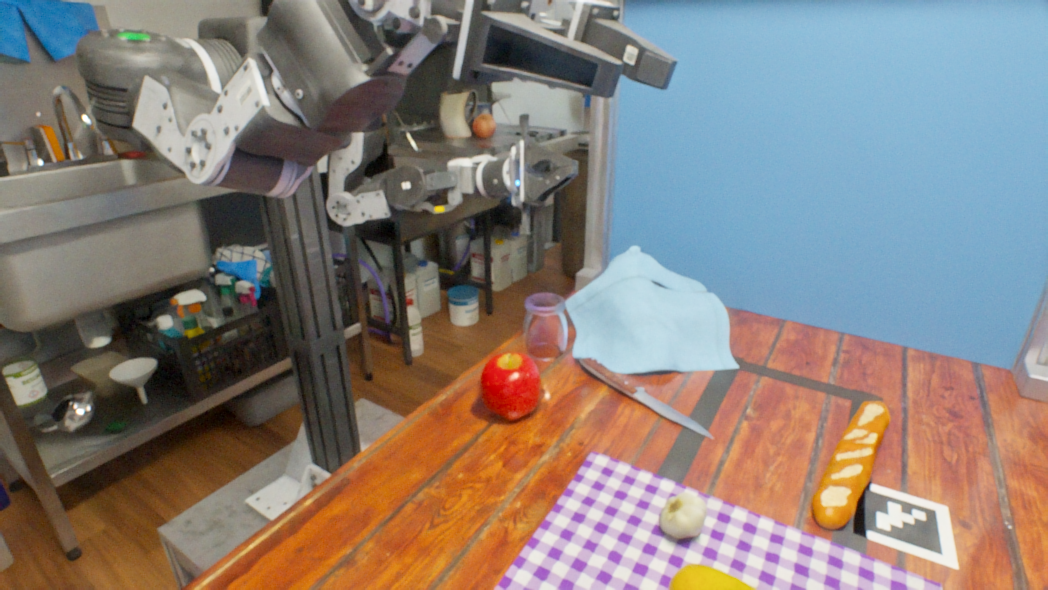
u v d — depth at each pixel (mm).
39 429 1490
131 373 1611
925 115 793
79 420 1483
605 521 585
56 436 1489
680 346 859
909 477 641
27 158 1530
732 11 877
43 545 1483
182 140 493
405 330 2216
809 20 828
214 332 1616
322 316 836
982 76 747
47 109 1588
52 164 1568
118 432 1502
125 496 1640
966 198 801
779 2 840
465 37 290
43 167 1553
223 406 2000
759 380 824
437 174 853
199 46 617
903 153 822
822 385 810
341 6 403
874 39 794
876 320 919
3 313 1278
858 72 817
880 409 719
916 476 642
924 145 805
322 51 402
